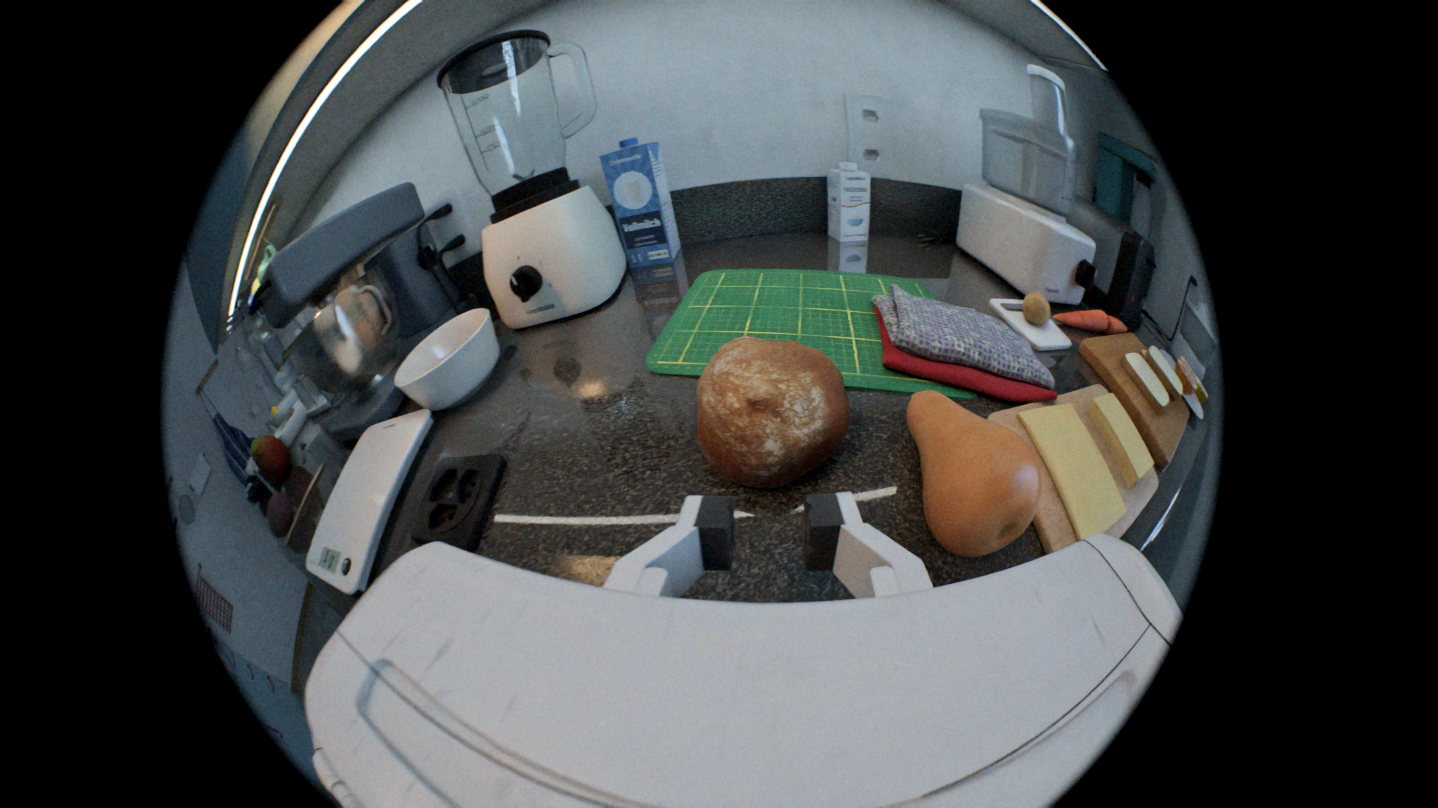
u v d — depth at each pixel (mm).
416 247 395
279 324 180
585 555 174
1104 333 200
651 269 469
